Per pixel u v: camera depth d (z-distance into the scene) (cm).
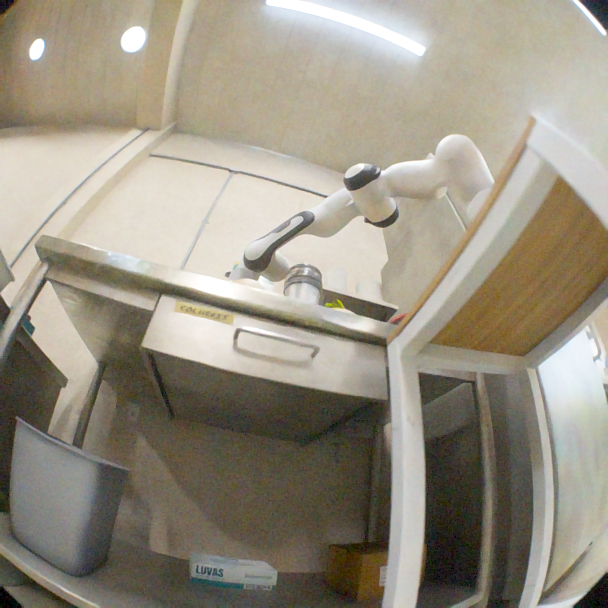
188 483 78.2
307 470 92.8
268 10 127.9
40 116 170.5
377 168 76.4
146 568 39.9
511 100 148.8
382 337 56.5
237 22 135.7
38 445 30.6
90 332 69.6
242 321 51.9
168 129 194.1
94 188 130.3
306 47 152.9
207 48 152.6
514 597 20.6
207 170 184.1
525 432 48.7
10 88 122.9
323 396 52.8
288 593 43.9
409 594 20.9
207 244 142.8
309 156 228.8
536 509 30.2
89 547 26.8
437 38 128.0
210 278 52.4
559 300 35.9
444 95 165.9
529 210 22.1
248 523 75.3
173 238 138.6
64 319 94.7
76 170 149.8
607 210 10.5
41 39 92.0
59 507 26.2
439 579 46.8
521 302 37.6
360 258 171.7
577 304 35.8
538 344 46.8
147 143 171.8
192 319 49.0
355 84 173.7
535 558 22.0
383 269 158.4
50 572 14.7
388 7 116.1
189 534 66.9
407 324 44.6
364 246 180.5
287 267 95.9
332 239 174.6
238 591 41.2
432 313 37.2
